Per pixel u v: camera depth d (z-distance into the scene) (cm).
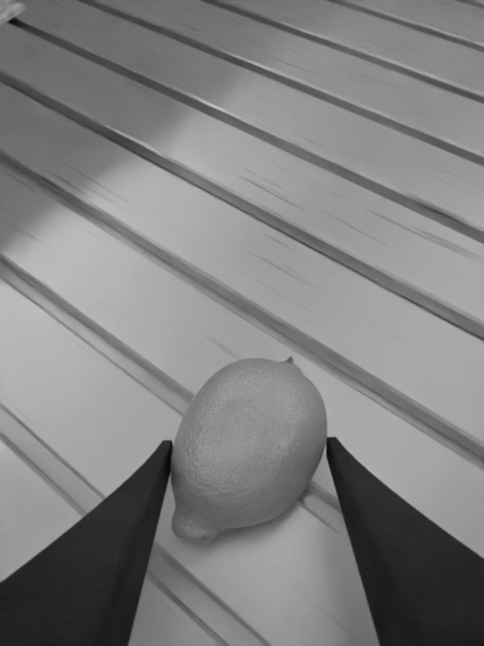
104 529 13.0
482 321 23.8
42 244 27.5
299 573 18.5
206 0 41.6
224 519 16.5
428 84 33.7
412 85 33.7
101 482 20.5
